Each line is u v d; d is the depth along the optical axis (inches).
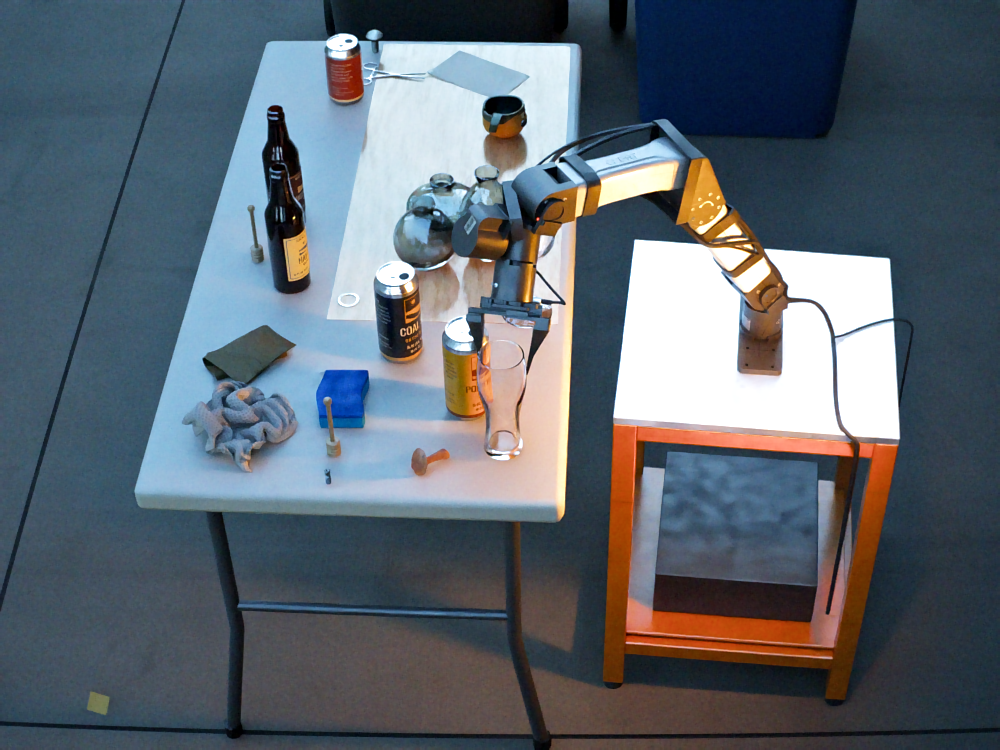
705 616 118.87
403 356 103.23
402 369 103.62
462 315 107.07
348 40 122.31
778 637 117.30
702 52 163.18
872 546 108.22
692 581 116.72
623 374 106.16
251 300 108.65
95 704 121.22
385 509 96.33
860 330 108.68
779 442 103.20
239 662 113.33
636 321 109.75
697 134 171.15
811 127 168.78
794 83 165.05
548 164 92.67
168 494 96.82
